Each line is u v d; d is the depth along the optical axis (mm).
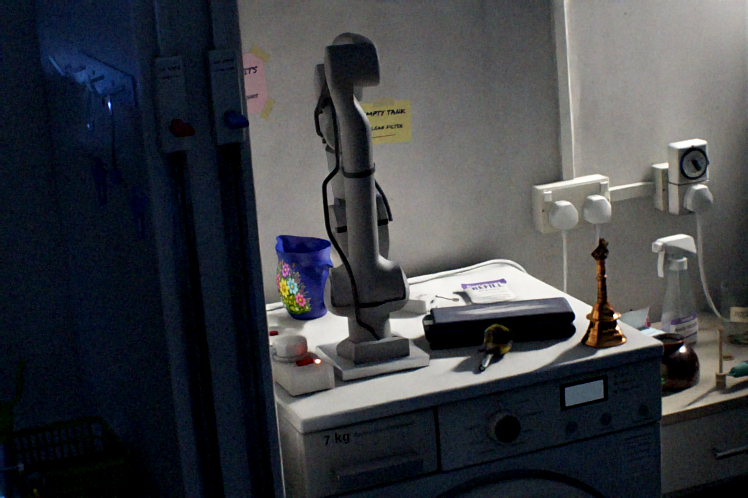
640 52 3123
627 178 3170
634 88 3134
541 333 2602
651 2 3109
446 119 3006
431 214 3035
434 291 2909
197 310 2143
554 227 3089
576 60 3077
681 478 2819
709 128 3215
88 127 2250
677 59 3156
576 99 3094
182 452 2196
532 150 3083
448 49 2979
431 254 3052
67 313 2826
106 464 2342
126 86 2112
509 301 2667
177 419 2184
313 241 2846
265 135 2888
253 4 2830
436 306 2810
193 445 2199
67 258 2769
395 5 2924
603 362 2512
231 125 2049
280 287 2796
